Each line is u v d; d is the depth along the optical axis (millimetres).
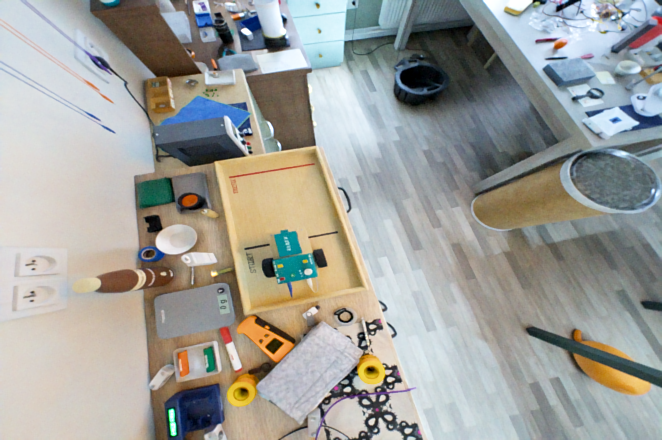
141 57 762
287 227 569
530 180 1111
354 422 461
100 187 507
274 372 455
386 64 1919
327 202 590
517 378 1263
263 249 552
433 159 1660
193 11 996
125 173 591
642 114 875
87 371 377
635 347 1319
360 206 1543
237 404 442
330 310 523
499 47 1104
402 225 1509
